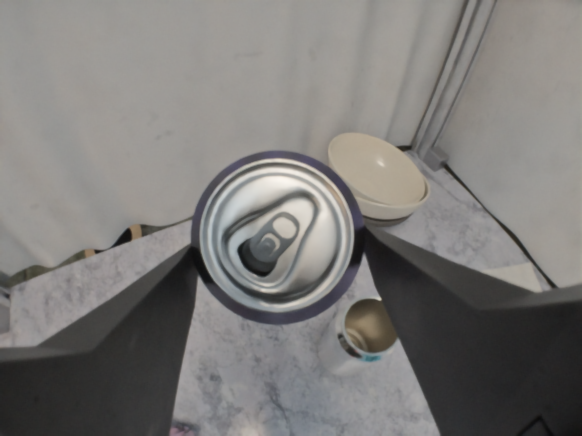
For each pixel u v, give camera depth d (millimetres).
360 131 527
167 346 69
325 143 492
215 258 81
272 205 83
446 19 378
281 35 292
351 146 455
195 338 330
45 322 304
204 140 371
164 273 73
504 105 416
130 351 53
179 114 318
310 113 429
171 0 216
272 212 84
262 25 274
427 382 64
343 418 284
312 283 81
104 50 213
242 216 82
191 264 92
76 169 290
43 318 306
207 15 244
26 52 173
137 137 303
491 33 385
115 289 354
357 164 462
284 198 83
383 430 275
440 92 483
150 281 69
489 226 493
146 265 384
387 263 80
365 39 358
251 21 265
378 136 529
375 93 459
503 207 486
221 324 345
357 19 318
